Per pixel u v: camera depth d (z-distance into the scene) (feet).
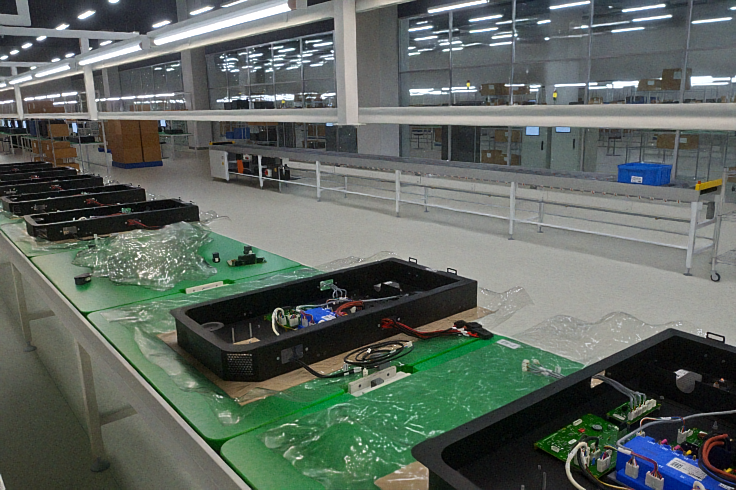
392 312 5.935
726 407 4.241
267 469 3.861
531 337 12.528
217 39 6.800
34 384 10.861
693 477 3.354
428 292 6.332
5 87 19.223
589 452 3.846
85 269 8.826
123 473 8.143
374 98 43.863
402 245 20.895
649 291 15.318
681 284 15.828
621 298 14.834
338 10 4.767
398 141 45.188
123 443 8.880
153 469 8.222
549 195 19.917
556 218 25.033
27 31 10.240
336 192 33.853
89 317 6.772
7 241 11.039
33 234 10.747
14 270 11.941
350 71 4.870
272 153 33.742
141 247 10.153
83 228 10.984
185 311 5.907
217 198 32.651
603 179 19.319
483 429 3.868
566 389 4.383
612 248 19.810
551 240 21.134
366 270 7.576
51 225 10.643
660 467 3.456
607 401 4.593
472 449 3.837
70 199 14.017
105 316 6.794
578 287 15.784
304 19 5.382
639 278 16.444
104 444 8.862
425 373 5.186
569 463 3.569
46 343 12.778
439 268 17.898
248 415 4.545
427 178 24.390
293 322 6.221
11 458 8.539
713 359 4.939
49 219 11.923
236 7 5.723
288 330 6.204
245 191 35.096
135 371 5.394
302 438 4.215
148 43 7.987
